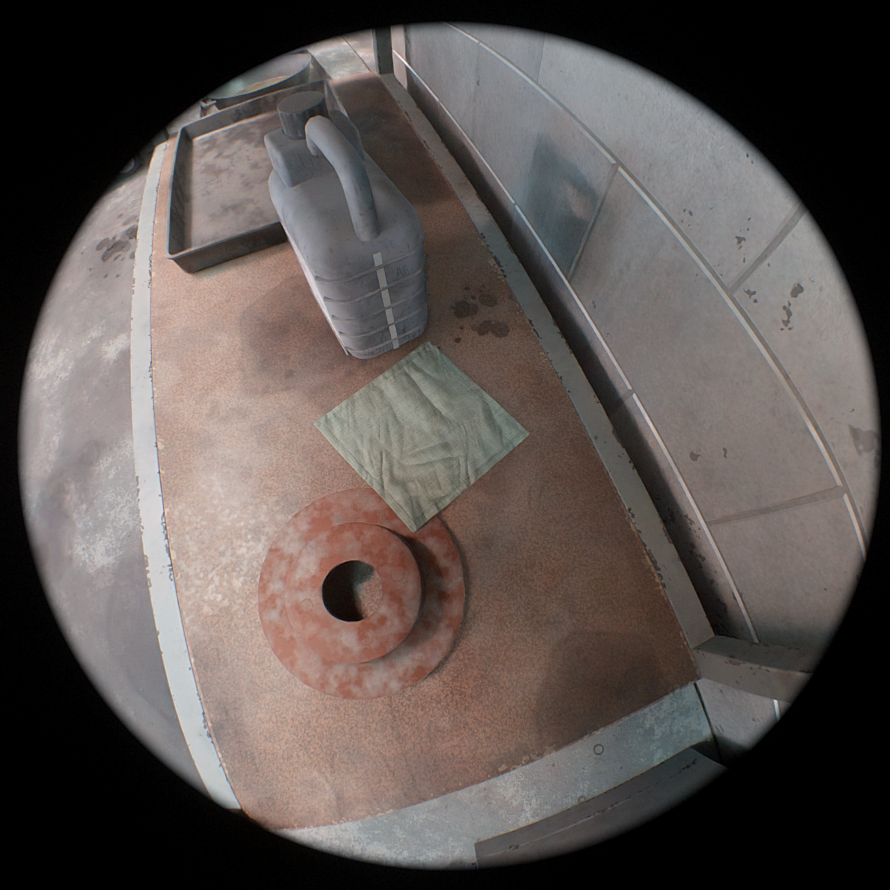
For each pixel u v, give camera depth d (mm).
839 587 270
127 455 669
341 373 518
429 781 359
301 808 344
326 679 384
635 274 417
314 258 341
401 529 439
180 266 556
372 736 374
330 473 471
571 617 418
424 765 365
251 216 619
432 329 544
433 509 448
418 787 357
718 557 433
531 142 502
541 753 370
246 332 540
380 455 478
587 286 517
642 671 398
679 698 545
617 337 494
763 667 293
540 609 421
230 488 462
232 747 364
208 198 640
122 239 869
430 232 609
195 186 655
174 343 534
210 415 495
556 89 401
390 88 781
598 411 504
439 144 696
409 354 527
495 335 542
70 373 730
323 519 442
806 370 262
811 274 228
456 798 498
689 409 410
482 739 375
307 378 515
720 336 336
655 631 412
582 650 406
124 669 541
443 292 566
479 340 538
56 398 709
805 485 293
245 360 524
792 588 330
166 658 393
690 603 422
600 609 421
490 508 459
